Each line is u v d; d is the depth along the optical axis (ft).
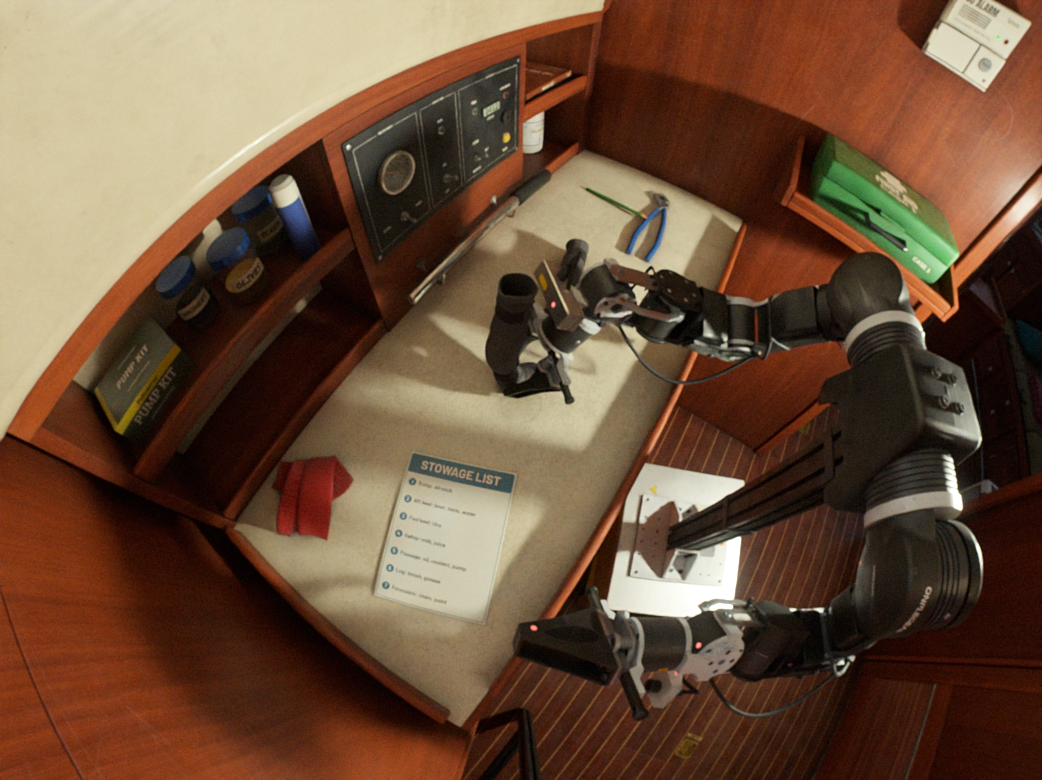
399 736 1.154
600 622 1.110
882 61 1.266
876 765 2.129
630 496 3.161
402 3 0.953
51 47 0.268
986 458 4.746
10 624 0.299
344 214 1.475
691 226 2.727
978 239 1.520
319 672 1.269
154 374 1.111
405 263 2.010
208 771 0.421
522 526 1.753
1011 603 1.842
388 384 2.055
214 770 0.435
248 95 0.776
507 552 1.696
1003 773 1.043
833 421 5.221
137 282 0.790
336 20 0.817
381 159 1.448
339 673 1.390
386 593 1.571
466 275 2.406
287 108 0.937
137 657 0.543
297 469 1.713
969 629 2.174
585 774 3.087
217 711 0.616
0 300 0.404
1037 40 0.625
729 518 2.068
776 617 1.110
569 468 1.884
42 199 0.410
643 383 2.103
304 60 0.848
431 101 1.467
